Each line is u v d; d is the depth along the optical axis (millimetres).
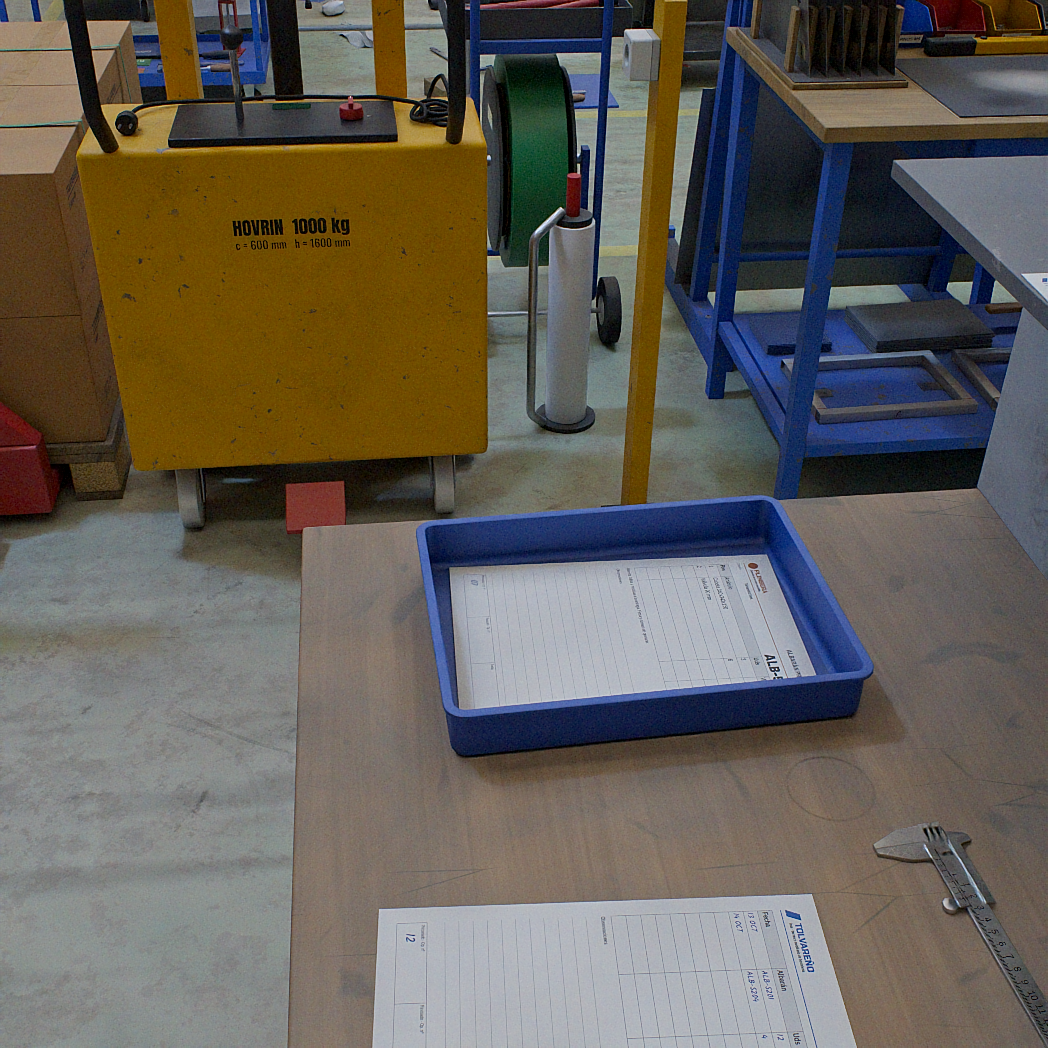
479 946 851
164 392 2515
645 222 2449
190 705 2347
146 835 2094
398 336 2510
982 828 944
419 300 2472
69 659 2445
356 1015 809
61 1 6661
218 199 2313
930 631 1130
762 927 867
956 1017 814
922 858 916
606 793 967
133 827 2107
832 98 2425
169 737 2278
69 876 2023
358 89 5481
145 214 2312
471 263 2443
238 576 2666
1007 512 1261
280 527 2814
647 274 2479
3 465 2702
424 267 2435
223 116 2360
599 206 3377
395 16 2450
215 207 2320
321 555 1208
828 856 920
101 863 2045
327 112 2389
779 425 2774
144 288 2390
